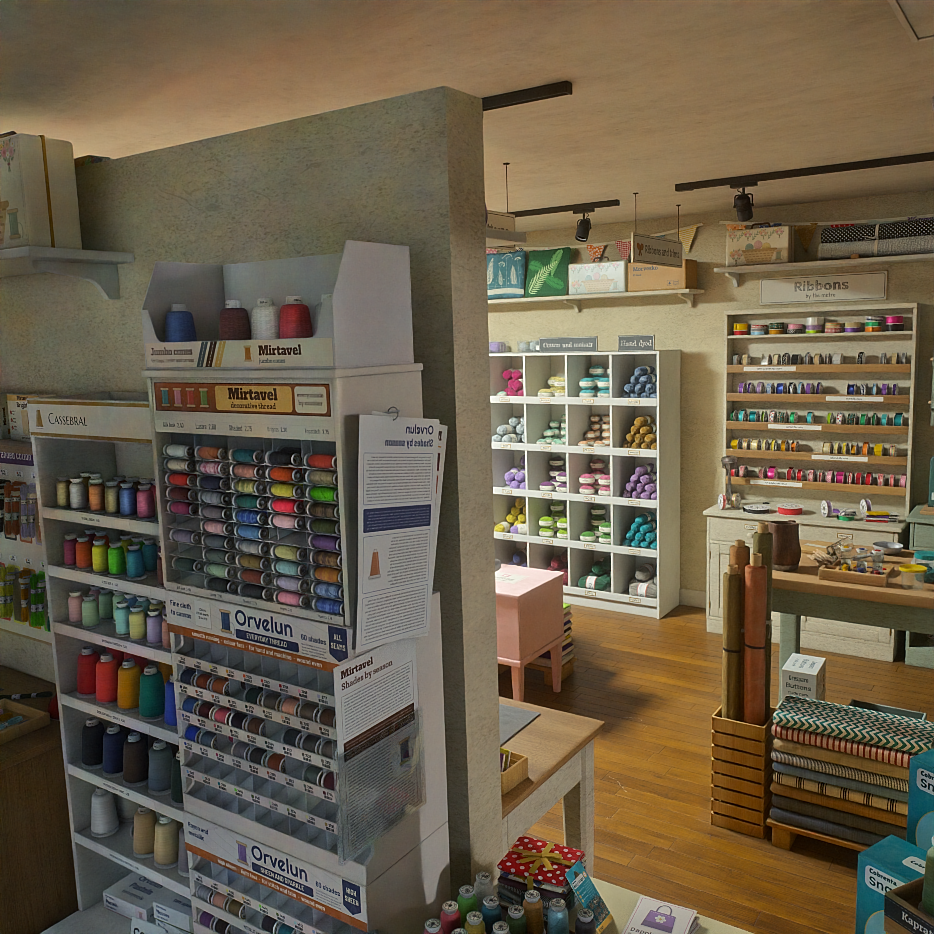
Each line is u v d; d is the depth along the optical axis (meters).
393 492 1.465
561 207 4.908
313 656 1.488
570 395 5.756
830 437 5.188
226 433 1.551
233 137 1.865
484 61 2.254
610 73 2.395
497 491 6.121
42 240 1.975
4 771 2.100
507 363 6.277
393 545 1.469
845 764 2.954
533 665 4.634
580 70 2.358
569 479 5.807
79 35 1.974
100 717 2.059
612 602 5.762
